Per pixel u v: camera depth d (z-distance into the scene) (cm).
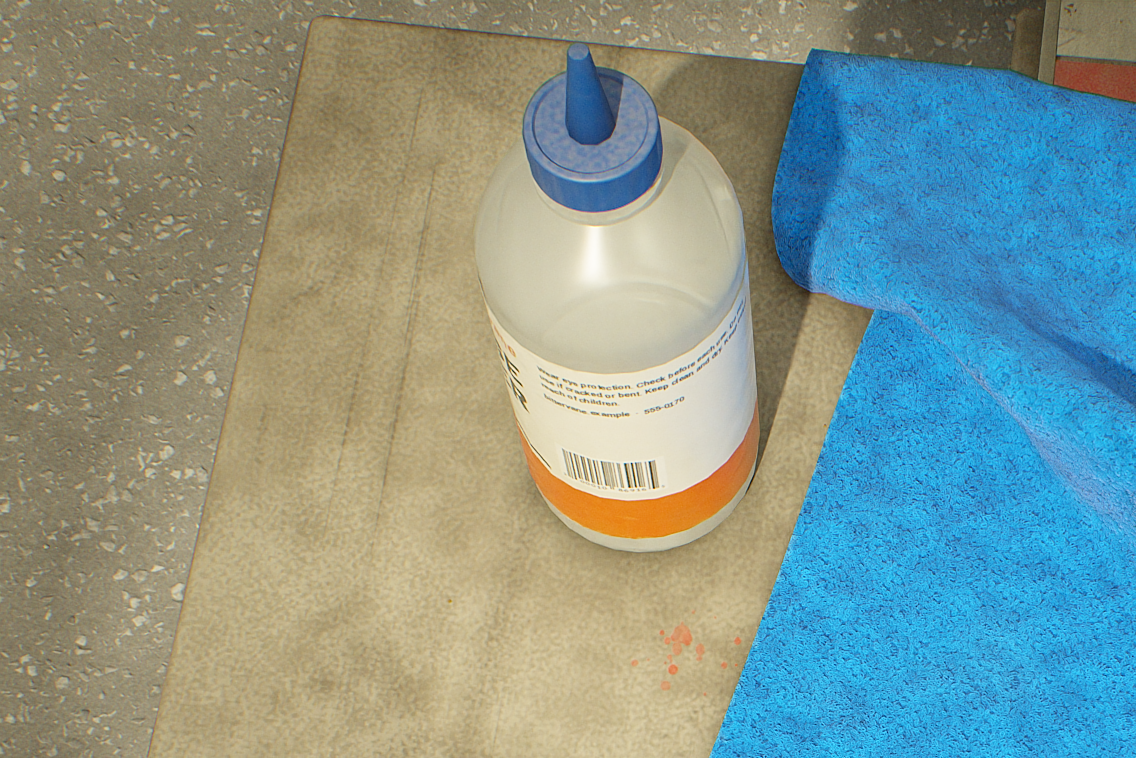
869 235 74.2
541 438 68.0
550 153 58.8
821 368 75.5
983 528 73.2
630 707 71.6
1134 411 70.9
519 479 74.1
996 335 72.2
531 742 71.2
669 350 62.8
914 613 72.2
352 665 72.0
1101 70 154.7
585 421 65.5
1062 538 73.1
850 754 70.7
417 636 72.3
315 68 79.1
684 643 72.3
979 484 73.7
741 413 68.9
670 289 61.4
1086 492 72.5
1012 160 77.4
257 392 75.1
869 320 76.0
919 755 70.7
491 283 62.4
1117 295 75.9
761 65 79.3
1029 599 72.4
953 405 74.6
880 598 72.4
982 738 70.9
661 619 72.6
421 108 78.6
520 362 64.4
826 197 75.5
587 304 61.2
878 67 78.7
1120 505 71.6
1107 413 70.7
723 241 62.4
